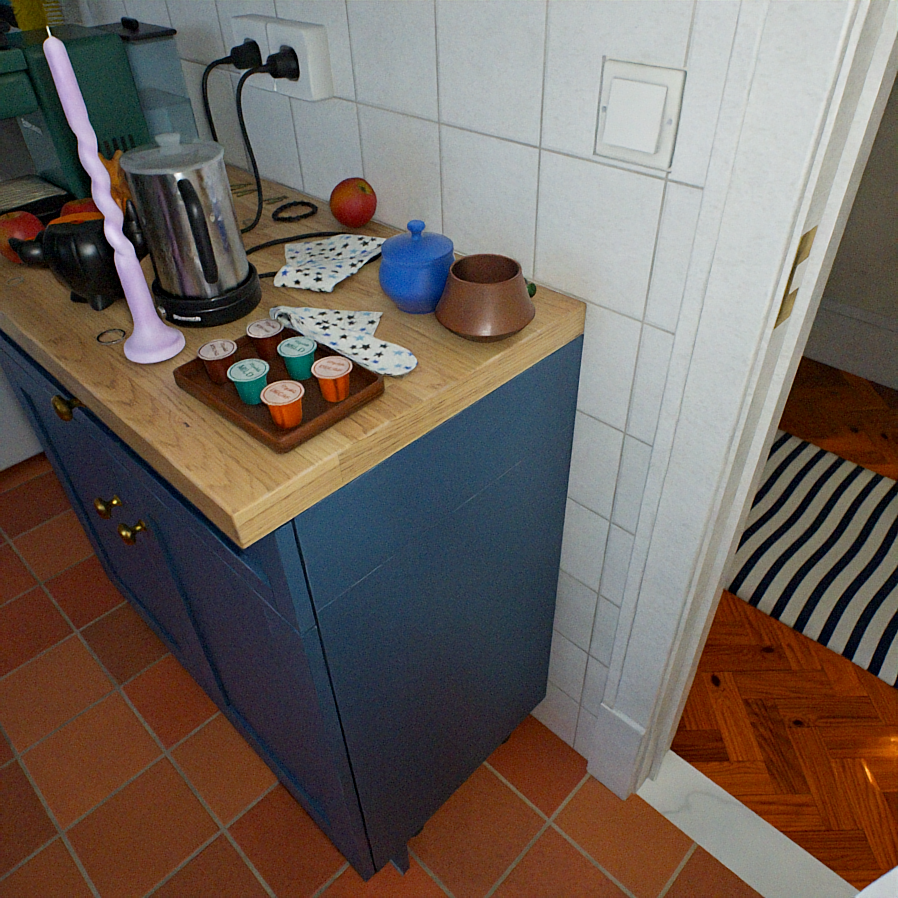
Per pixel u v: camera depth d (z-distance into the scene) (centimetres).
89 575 169.1
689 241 67.5
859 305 216.1
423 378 68.6
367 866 104.6
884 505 178.4
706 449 76.5
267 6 94.4
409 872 117.3
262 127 108.4
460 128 80.8
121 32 98.1
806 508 178.7
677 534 85.7
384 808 99.6
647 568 92.5
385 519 69.5
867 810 123.0
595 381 84.7
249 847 121.0
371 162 94.5
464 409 71.3
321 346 70.2
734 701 139.5
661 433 78.9
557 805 125.0
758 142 58.0
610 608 104.0
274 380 68.1
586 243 76.1
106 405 66.8
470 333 70.4
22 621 159.1
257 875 117.6
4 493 192.5
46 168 101.6
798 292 67.3
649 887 114.7
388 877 116.9
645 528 88.0
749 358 67.8
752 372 69.4
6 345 106.7
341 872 117.6
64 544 177.2
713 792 126.0
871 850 118.1
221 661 109.5
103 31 95.0
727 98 57.3
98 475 108.4
